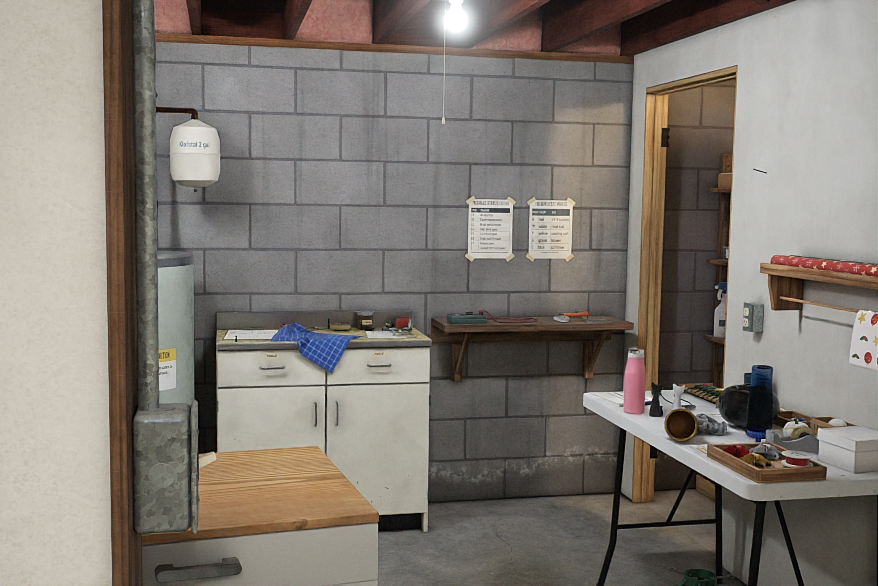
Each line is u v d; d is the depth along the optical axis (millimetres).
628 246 4814
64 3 759
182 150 3922
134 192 869
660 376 4929
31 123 763
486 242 4666
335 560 2088
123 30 777
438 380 4685
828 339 3236
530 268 4729
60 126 767
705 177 4878
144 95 822
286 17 4328
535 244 4719
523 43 4674
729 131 4882
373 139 4508
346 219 4518
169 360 3846
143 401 847
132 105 854
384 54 4483
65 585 802
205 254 4398
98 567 806
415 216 4585
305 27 4467
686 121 4827
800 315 3391
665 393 3712
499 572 3868
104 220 781
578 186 4741
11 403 779
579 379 4839
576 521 4497
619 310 4848
